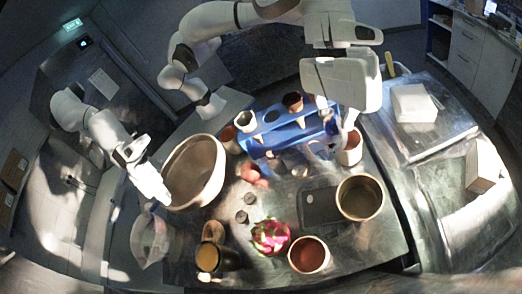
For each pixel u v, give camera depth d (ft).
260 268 1.360
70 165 3.556
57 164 3.064
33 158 1.869
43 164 2.537
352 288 1.005
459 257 0.643
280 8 0.760
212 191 1.589
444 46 3.700
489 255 0.501
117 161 1.152
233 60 6.277
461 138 1.071
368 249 1.112
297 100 1.732
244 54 6.137
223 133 2.143
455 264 0.636
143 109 5.044
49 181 2.662
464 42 2.527
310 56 6.420
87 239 3.102
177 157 2.133
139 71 7.533
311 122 1.975
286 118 1.678
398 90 1.452
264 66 6.644
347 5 0.635
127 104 4.396
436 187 0.999
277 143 2.008
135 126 4.578
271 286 1.238
